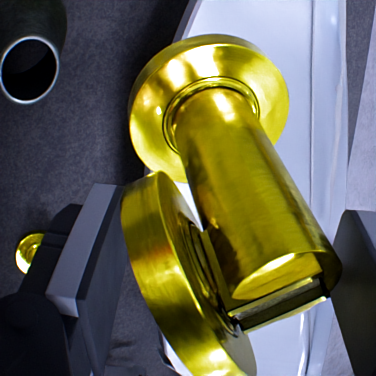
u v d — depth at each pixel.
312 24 0.341
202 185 0.100
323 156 0.394
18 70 0.298
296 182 0.378
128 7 0.348
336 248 0.099
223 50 0.119
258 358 0.431
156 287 0.068
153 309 0.067
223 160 0.100
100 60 0.350
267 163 0.101
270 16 0.313
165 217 0.075
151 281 0.068
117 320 0.467
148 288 0.068
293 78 0.343
